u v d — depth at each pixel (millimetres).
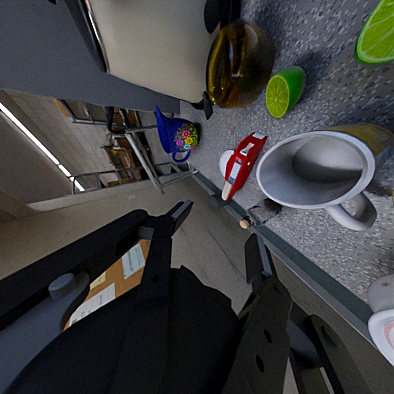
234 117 272
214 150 358
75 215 1454
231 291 1020
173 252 1190
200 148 417
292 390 789
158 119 349
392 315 129
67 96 386
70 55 360
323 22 162
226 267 1138
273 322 57
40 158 3235
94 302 929
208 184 2061
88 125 4347
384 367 913
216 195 1561
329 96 167
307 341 67
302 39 175
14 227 1331
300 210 225
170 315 51
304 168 195
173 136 334
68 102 3943
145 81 231
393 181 154
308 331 68
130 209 1564
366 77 148
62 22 338
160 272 55
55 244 1217
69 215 1451
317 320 70
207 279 1056
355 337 974
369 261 189
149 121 3733
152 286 51
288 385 795
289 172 200
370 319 141
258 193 279
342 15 153
